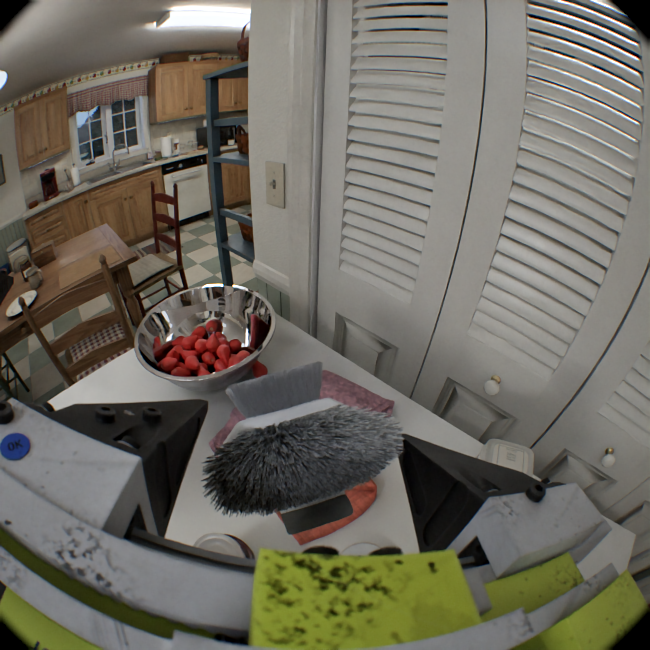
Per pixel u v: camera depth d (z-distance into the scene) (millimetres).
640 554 278
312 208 663
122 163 2910
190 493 413
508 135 330
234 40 2320
